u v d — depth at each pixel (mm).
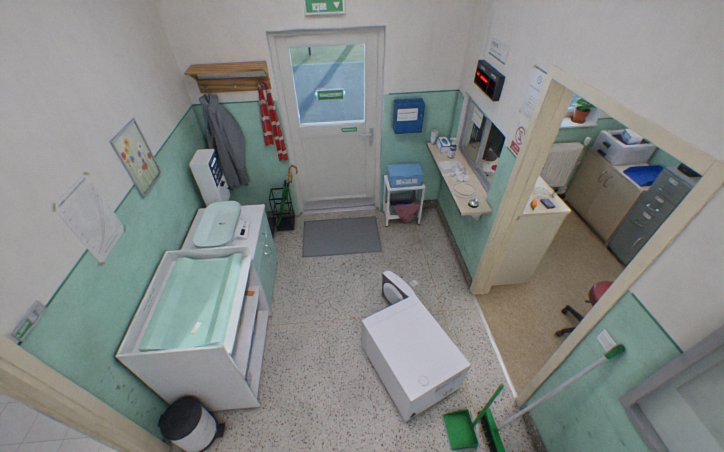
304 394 2564
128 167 2085
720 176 1052
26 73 1438
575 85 1650
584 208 3870
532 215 2648
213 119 3113
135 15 2289
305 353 2812
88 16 1837
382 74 3127
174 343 1962
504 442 2292
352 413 2455
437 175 3887
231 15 2653
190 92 3034
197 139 3172
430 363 2281
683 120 1162
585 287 3237
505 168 2418
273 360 2774
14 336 1300
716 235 1085
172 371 2005
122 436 1865
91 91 1819
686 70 1141
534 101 2011
